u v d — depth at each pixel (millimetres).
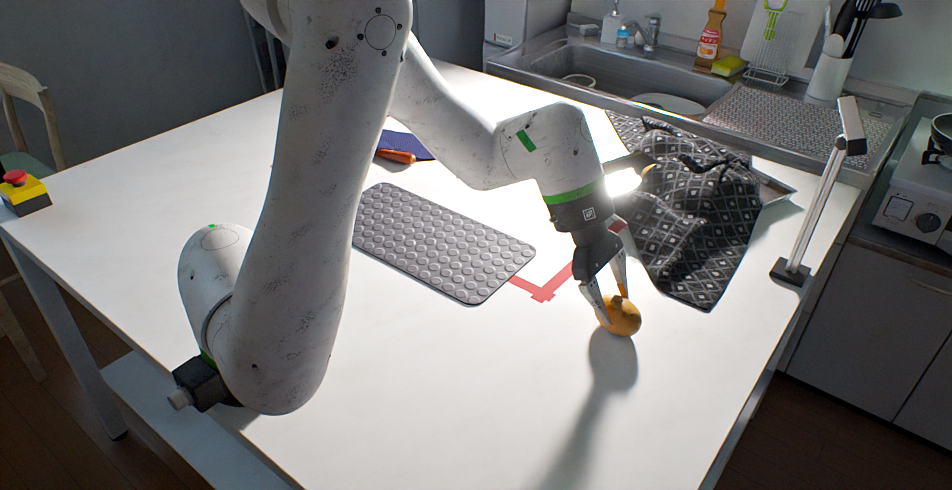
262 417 911
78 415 1896
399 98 823
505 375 982
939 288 1565
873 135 1704
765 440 1860
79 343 1606
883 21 1823
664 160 1398
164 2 2971
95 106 2908
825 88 1869
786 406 1962
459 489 824
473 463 855
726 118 1776
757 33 2002
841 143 1016
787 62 1974
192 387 867
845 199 1412
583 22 2398
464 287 1144
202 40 3192
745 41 2030
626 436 894
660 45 2246
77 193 1387
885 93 1885
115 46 2875
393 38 568
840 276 1709
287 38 635
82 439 1829
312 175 606
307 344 687
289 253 639
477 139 935
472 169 969
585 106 1792
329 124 583
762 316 1099
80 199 1368
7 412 1902
